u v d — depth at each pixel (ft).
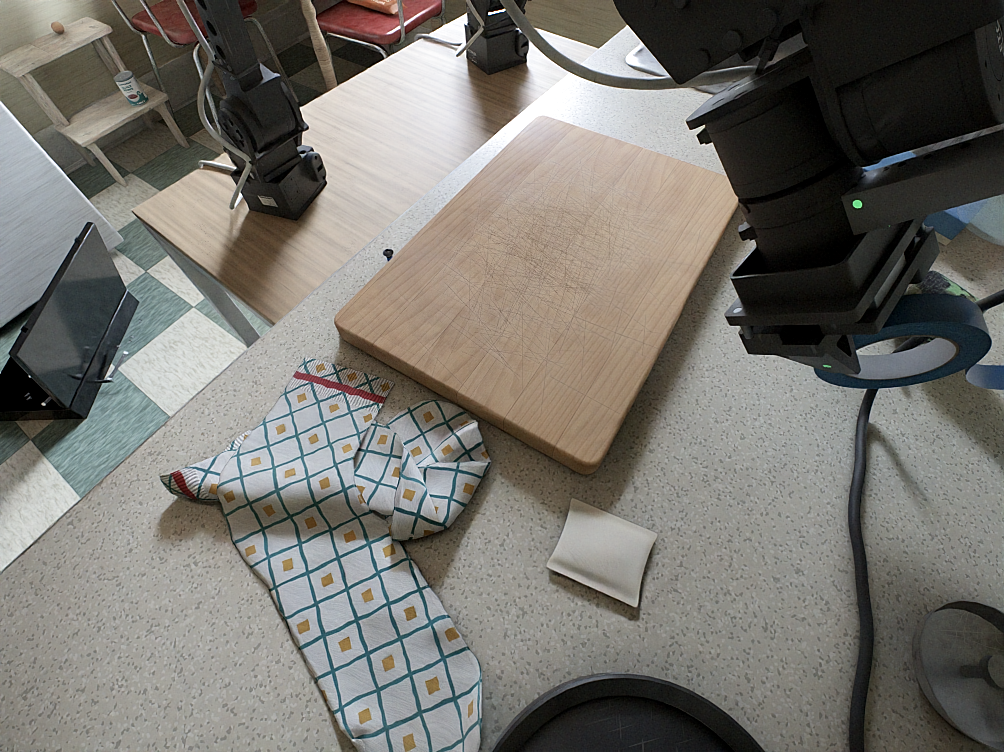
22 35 5.611
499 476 1.130
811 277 0.746
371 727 0.860
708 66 0.668
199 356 4.938
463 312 1.298
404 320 1.288
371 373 1.286
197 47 5.825
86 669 0.927
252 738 0.868
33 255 4.964
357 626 0.957
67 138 6.408
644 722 0.831
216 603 0.992
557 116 1.908
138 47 6.691
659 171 1.602
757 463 1.134
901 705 0.872
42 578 1.019
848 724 0.860
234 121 1.885
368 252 1.525
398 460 1.125
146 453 1.174
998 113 0.537
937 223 1.487
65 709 0.890
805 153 0.694
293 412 1.215
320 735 0.870
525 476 1.129
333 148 2.685
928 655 0.899
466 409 1.212
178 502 1.108
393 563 1.020
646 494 1.101
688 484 1.111
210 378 4.794
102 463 4.327
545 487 1.114
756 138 0.706
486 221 1.485
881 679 0.896
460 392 1.169
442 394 1.226
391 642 0.944
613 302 1.308
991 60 0.524
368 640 0.945
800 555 1.022
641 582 1.002
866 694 0.867
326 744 0.863
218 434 1.199
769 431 1.177
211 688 0.911
